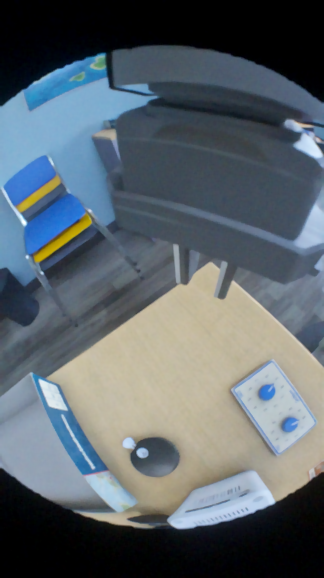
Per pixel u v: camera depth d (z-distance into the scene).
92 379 0.374
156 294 1.379
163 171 0.080
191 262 0.148
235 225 0.084
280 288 1.186
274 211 0.071
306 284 1.149
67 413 0.320
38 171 1.109
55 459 0.278
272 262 0.088
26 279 1.609
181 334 0.386
